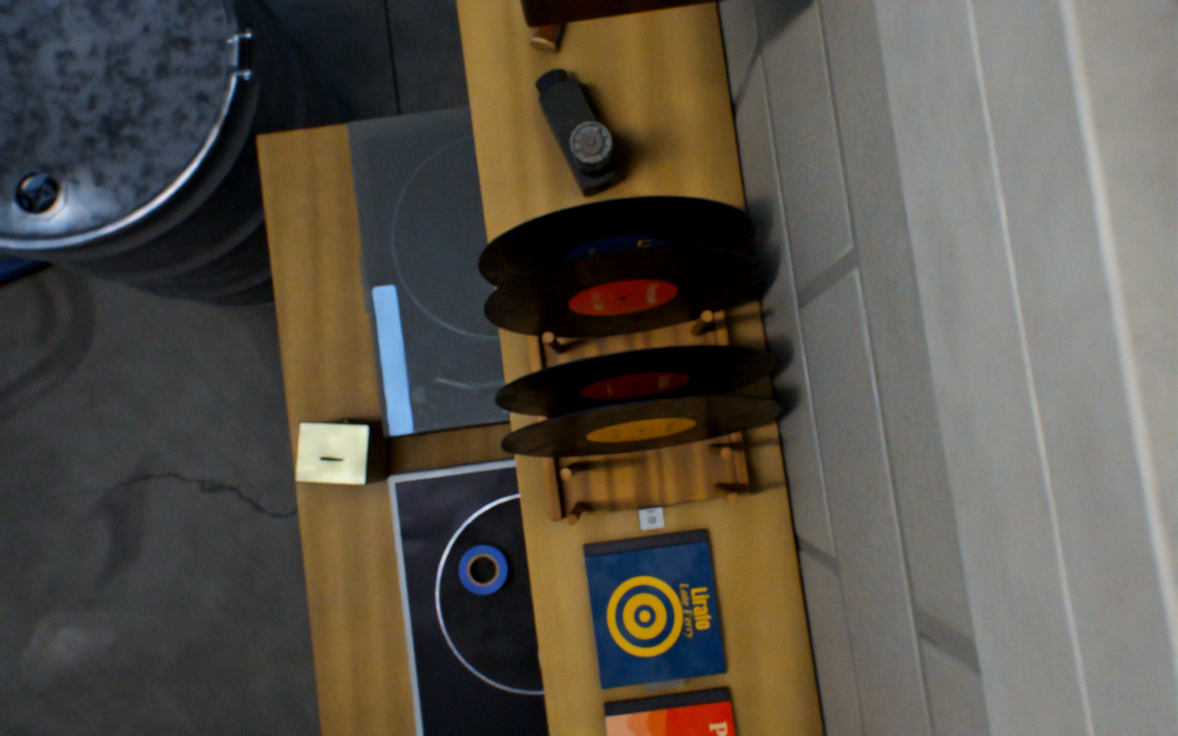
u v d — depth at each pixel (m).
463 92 2.501
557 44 1.082
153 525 2.440
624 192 1.069
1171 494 0.254
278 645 2.412
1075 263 0.276
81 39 1.660
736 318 1.056
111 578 2.433
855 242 0.644
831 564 0.879
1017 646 0.360
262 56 1.769
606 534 1.043
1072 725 0.321
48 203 1.644
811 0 0.674
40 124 1.651
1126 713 0.283
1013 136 0.305
